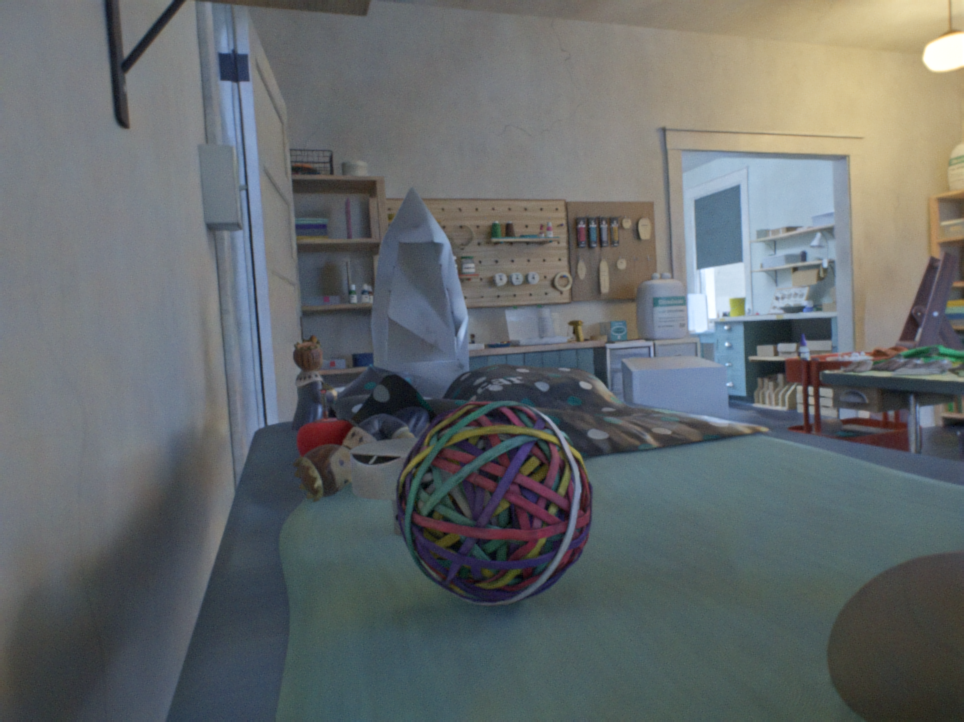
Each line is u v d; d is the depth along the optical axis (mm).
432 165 3608
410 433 351
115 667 331
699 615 179
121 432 379
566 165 3863
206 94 1040
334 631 182
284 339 2397
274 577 228
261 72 2231
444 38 3607
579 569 217
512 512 171
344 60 3441
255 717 144
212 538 744
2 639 210
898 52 4653
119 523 359
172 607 487
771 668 150
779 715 132
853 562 209
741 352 6414
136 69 509
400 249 721
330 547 255
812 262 6049
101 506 328
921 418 4808
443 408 455
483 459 173
